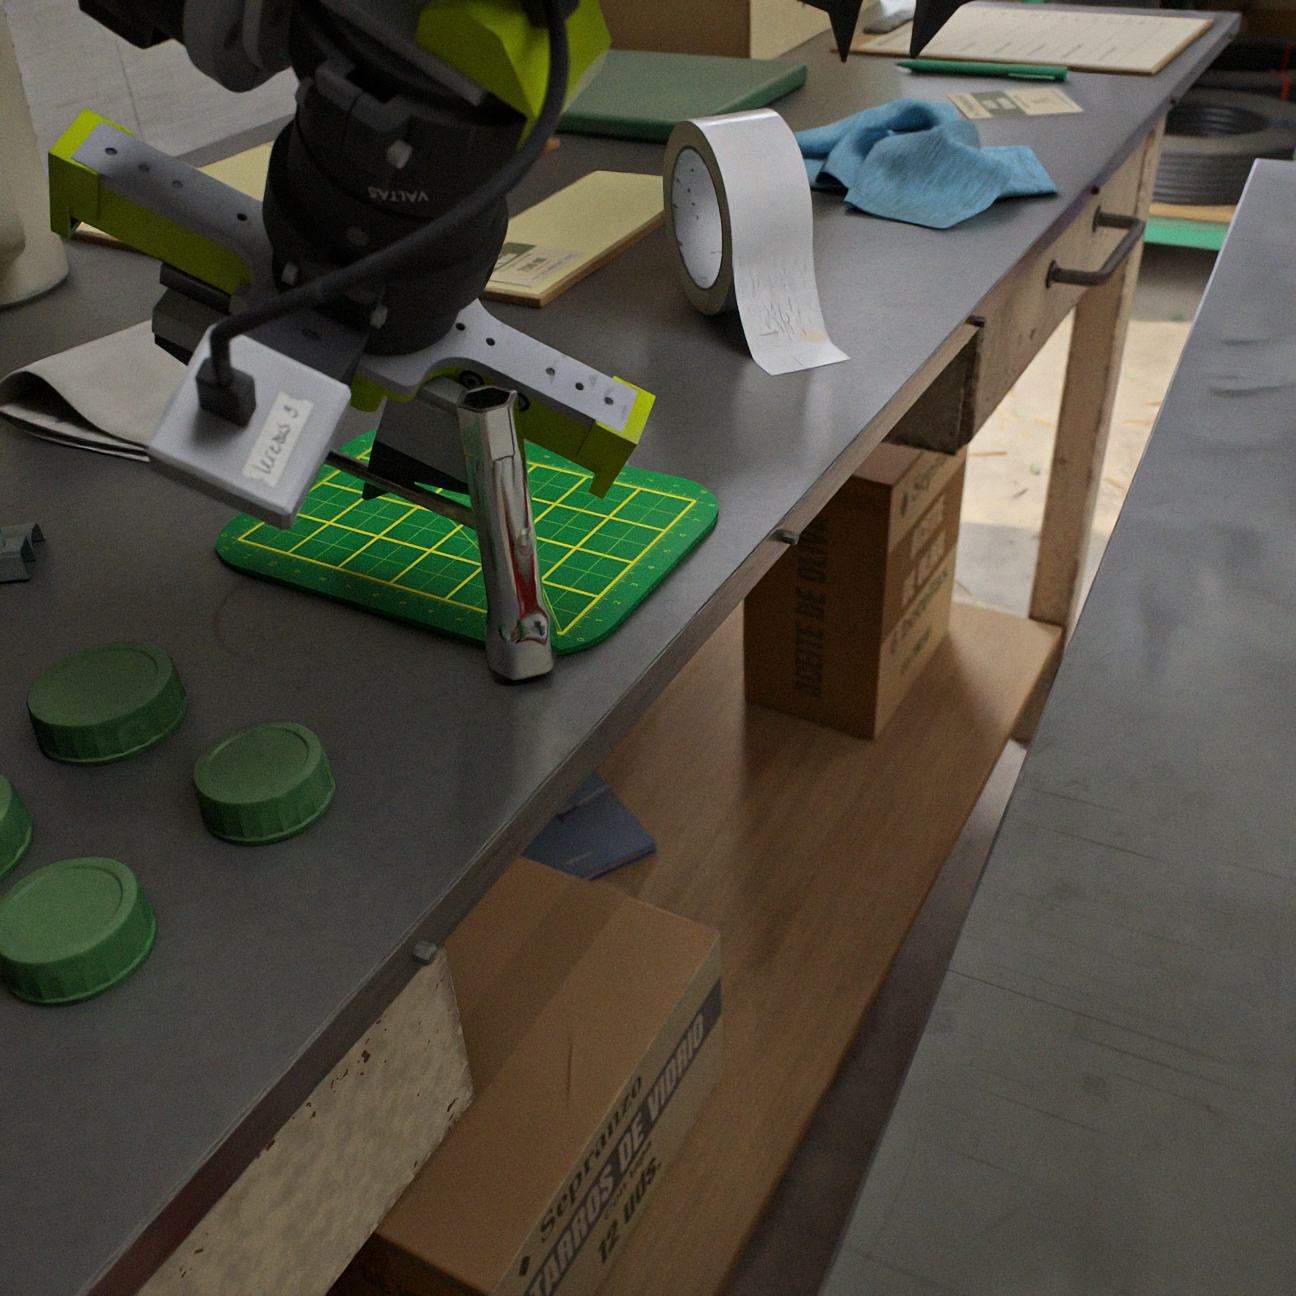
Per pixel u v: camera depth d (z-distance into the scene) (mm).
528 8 288
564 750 408
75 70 927
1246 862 411
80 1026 330
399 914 356
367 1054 434
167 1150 300
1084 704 478
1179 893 402
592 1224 883
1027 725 1655
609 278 740
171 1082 315
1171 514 582
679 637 455
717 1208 976
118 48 954
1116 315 1324
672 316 690
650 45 1159
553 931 981
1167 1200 322
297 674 448
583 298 717
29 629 479
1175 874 408
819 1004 1122
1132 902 400
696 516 514
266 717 429
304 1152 416
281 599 486
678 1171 1002
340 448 578
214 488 304
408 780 400
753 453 561
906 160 809
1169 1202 321
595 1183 868
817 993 1132
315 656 456
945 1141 338
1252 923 391
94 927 337
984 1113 344
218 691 442
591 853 1267
